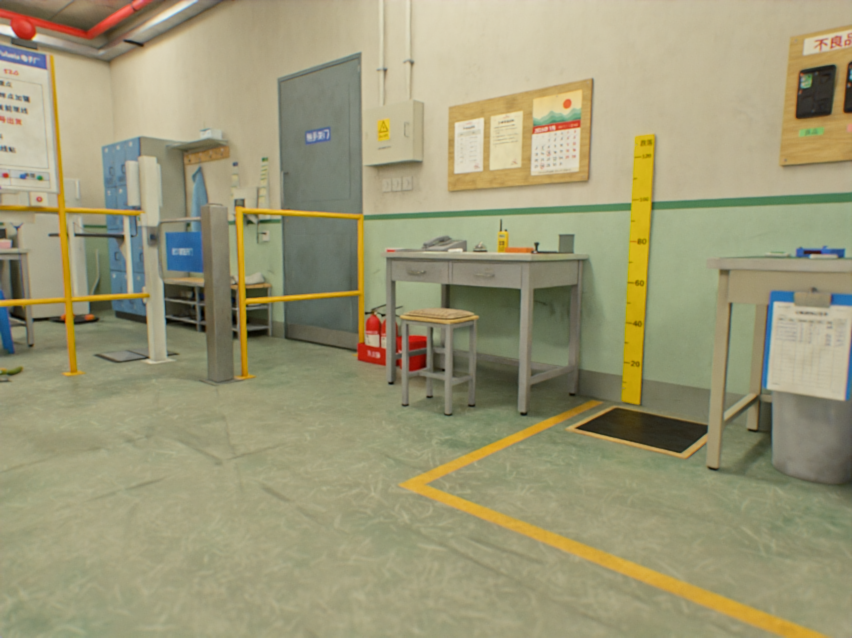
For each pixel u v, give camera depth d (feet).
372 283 13.382
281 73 14.945
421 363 11.896
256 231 16.380
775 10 7.711
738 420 8.453
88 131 21.596
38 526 5.318
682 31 8.487
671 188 8.782
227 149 16.901
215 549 4.922
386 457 7.061
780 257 7.009
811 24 7.468
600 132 9.440
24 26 10.252
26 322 14.411
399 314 12.887
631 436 7.791
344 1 13.150
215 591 4.330
